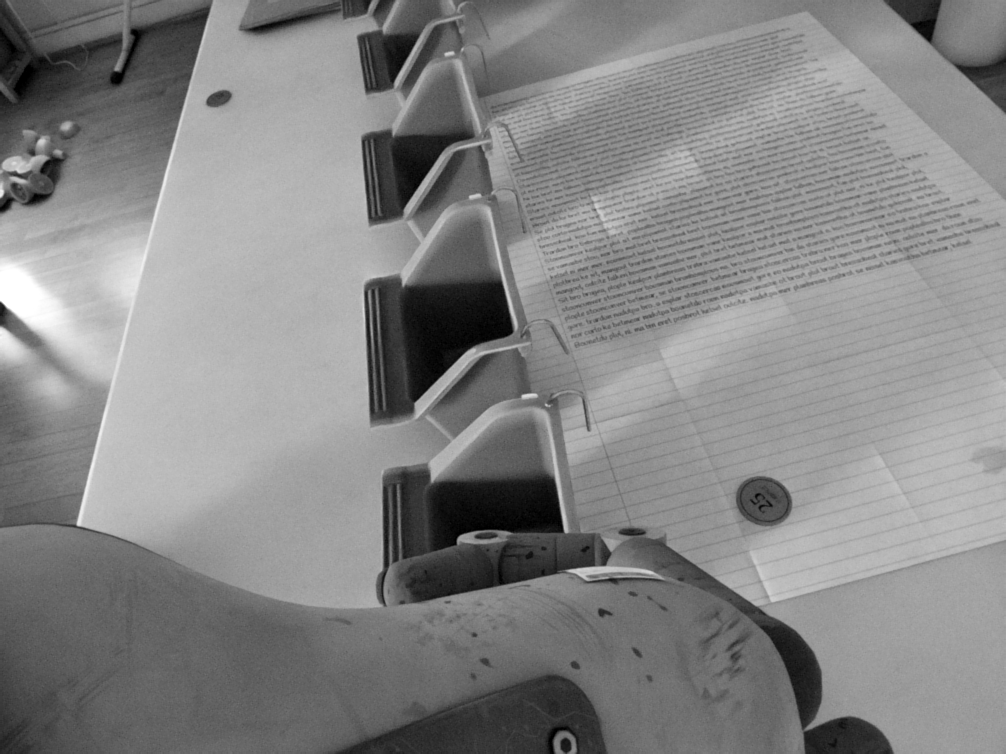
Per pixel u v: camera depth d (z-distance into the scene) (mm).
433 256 317
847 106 427
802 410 310
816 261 359
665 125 449
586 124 465
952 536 266
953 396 300
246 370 390
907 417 299
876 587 261
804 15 496
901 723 234
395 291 326
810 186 392
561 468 216
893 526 273
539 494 278
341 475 337
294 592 305
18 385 1498
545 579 79
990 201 361
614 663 68
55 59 2529
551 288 383
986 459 281
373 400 289
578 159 444
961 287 333
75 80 2380
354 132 514
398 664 59
